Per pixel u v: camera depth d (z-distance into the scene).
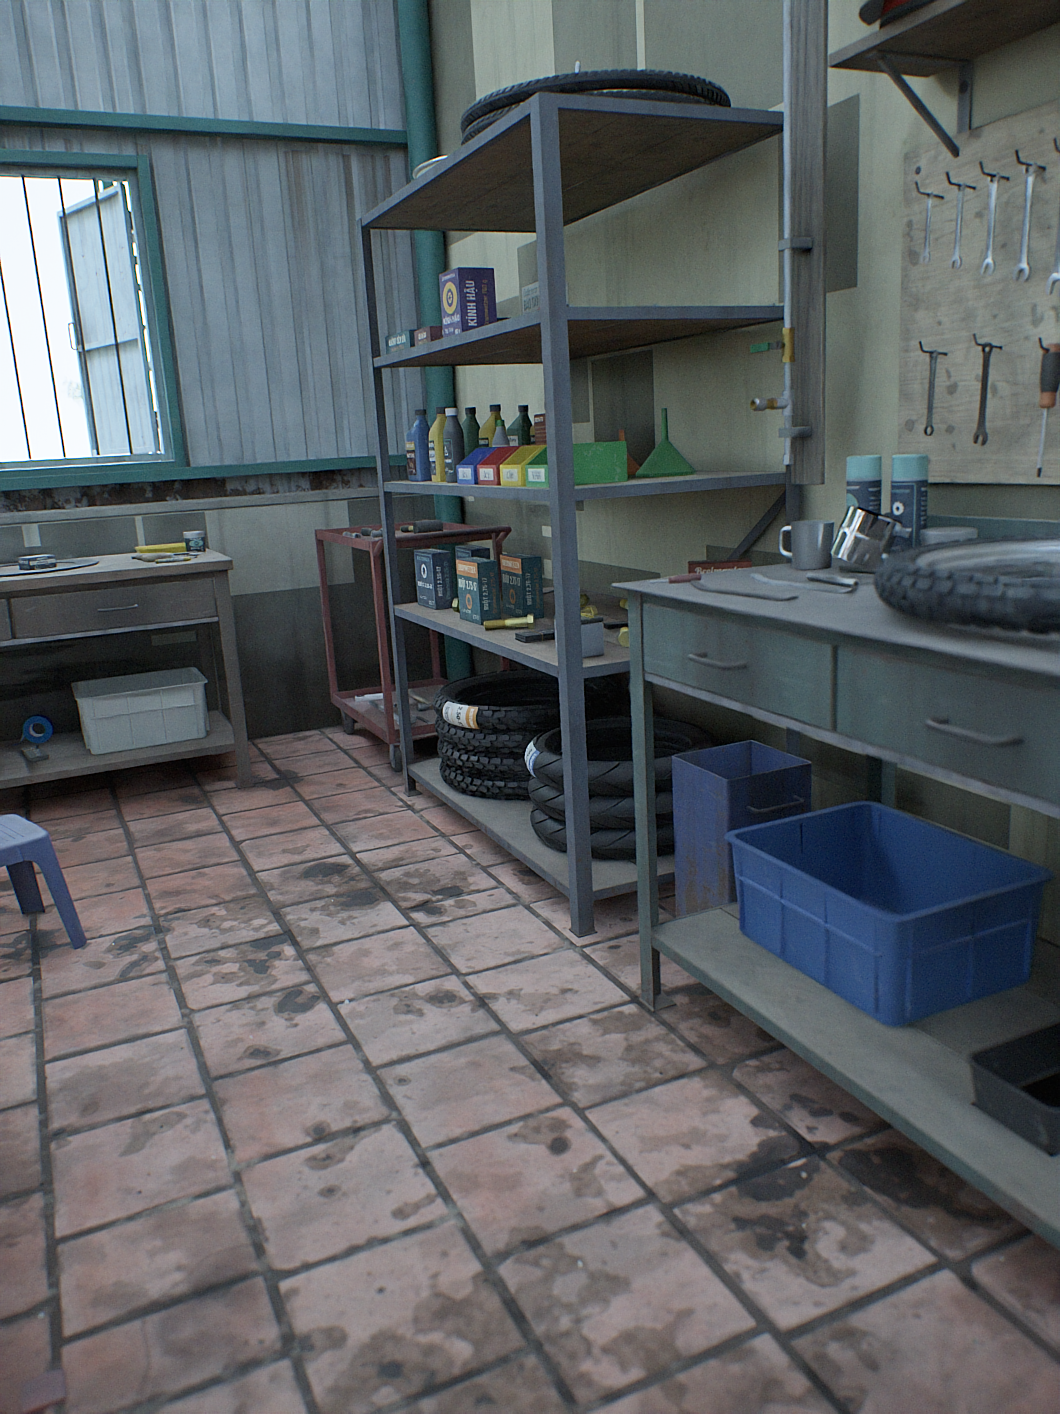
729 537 2.840
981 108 1.955
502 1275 1.505
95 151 3.837
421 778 3.424
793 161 2.233
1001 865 1.913
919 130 2.087
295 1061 2.059
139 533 4.060
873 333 2.273
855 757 2.518
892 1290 1.442
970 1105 1.553
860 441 2.354
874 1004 1.759
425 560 3.323
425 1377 1.346
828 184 2.328
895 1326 1.382
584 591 3.527
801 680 1.592
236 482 4.245
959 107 1.990
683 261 2.846
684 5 2.686
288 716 4.426
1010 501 2.022
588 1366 1.349
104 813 3.570
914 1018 1.767
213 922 2.690
